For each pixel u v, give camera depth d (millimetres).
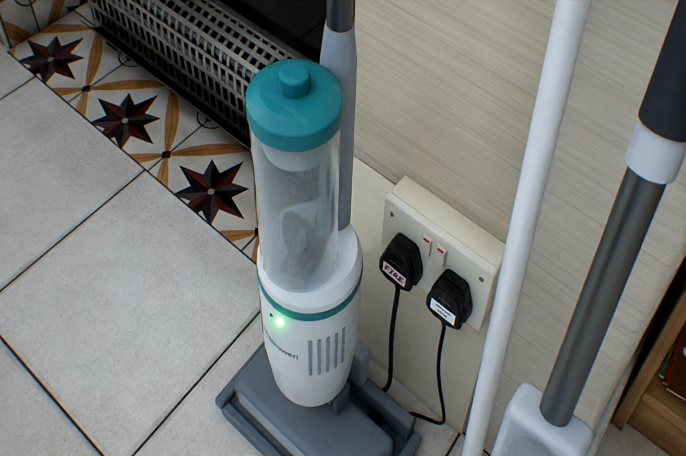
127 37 1358
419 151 715
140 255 1106
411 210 717
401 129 716
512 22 560
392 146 740
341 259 676
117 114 1295
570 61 447
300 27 1104
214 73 1171
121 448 915
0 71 1358
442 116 667
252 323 1041
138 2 1366
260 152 1176
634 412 950
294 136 519
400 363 961
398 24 645
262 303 706
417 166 729
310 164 559
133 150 1240
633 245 378
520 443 441
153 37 1347
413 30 637
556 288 689
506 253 554
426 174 725
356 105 746
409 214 715
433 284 729
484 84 612
